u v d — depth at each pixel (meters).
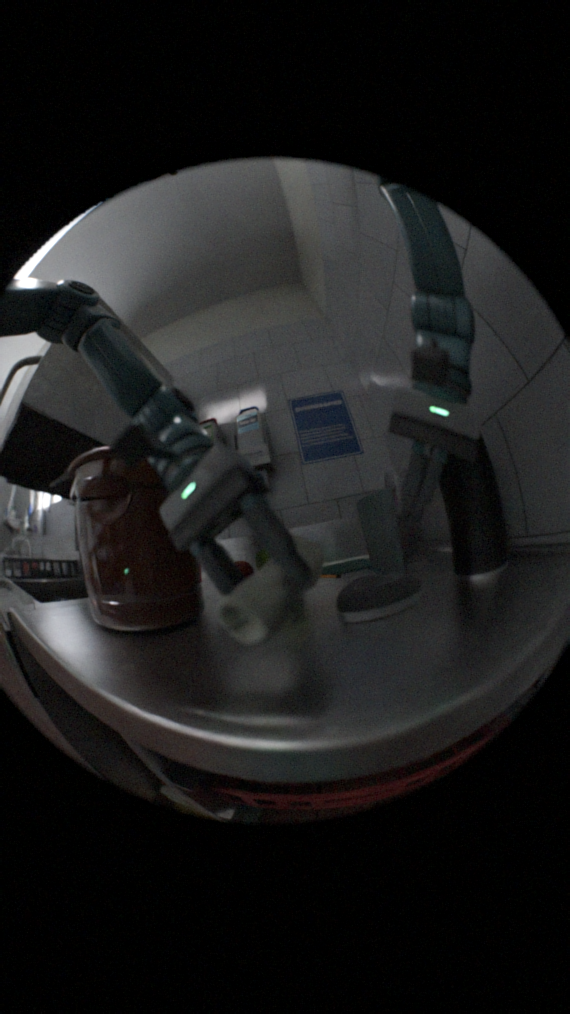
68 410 0.367
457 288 0.080
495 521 0.172
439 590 0.208
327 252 0.484
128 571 0.233
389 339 0.460
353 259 0.372
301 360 0.900
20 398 0.222
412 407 0.165
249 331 1.020
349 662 0.131
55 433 0.735
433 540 0.494
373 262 0.301
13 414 0.217
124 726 0.060
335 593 0.353
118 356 0.180
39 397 0.264
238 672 0.141
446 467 0.234
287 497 0.786
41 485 0.639
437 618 0.145
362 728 0.051
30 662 0.109
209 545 0.200
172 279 0.862
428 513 0.511
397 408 0.175
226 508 0.173
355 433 0.779
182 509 0.184
